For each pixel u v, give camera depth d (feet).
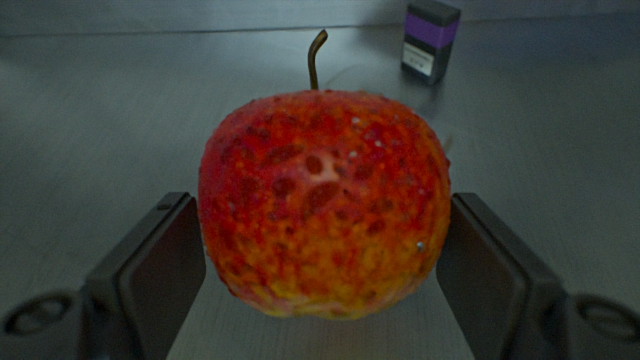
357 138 0.237
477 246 0.259
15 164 1.050
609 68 1.022
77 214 0.905
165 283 0.263
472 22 1.249
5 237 0.885
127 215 0.885
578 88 0.986
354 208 0.229
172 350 0.672
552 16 1.208
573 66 1.045
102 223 0.878
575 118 0.920
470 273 0.271
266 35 1.353
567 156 0.849
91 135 1.095
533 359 0.203
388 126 0.248
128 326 0.225
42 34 1.540
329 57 1.216
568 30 1.156
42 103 1.231
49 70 1.363
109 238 0.848
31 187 0.983
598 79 1.000
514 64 1.081
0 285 0.803
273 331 0.673
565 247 0.712
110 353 0.206
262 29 1.385
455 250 0.301
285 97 0.271
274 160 0.237
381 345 0.637
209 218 0.275
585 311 0.198
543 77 1.030
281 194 0.232
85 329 0.193
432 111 0.995
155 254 0.247
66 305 0.204
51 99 1.240
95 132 1.102
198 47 1.353
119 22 1.438
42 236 0.874
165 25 1.421
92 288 0.209
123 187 0.946
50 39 1.521
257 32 1.374
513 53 1.115
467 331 0.277
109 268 0.213
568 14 1.195
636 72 1.000
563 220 0.748
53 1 1.399
